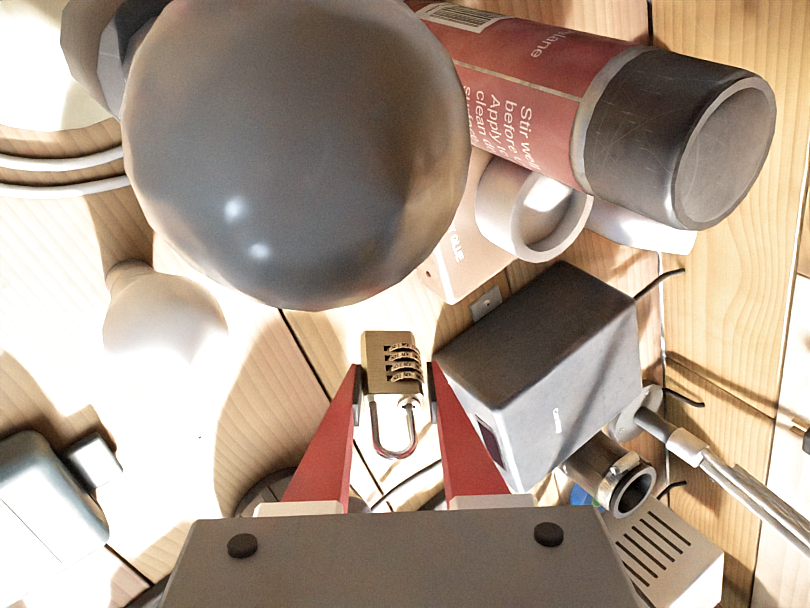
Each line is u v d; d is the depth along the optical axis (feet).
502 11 1.468
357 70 0.313
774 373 2.133
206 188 0.319
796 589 2.790
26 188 1.085
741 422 2.424
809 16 1.409
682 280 2.232
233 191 0.315
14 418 1.258
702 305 2.224
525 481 1.853
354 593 0.422
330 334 1.601
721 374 2.356
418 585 0.427
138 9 0.515
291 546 0.464
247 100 0.304
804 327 1.921
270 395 1.579
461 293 1.595
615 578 0.428
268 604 0.415
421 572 0.437
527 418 1.718
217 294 1.382
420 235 0.365
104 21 0.514
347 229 0.330
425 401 1.908
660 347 2.539
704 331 2.294
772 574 2.877
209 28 0.316
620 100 0.890
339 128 0.312
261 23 0.309
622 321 1.768
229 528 0.483
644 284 2.281
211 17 0.320
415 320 1.741
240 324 1.446
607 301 1.782
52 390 1.275
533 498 0.555
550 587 0.422
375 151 0.318
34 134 1.071
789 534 2.165
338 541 0.467
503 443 1.727
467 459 0.629
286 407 1.623
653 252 2.225
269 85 0.303
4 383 1.219
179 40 0.326
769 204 1.770
